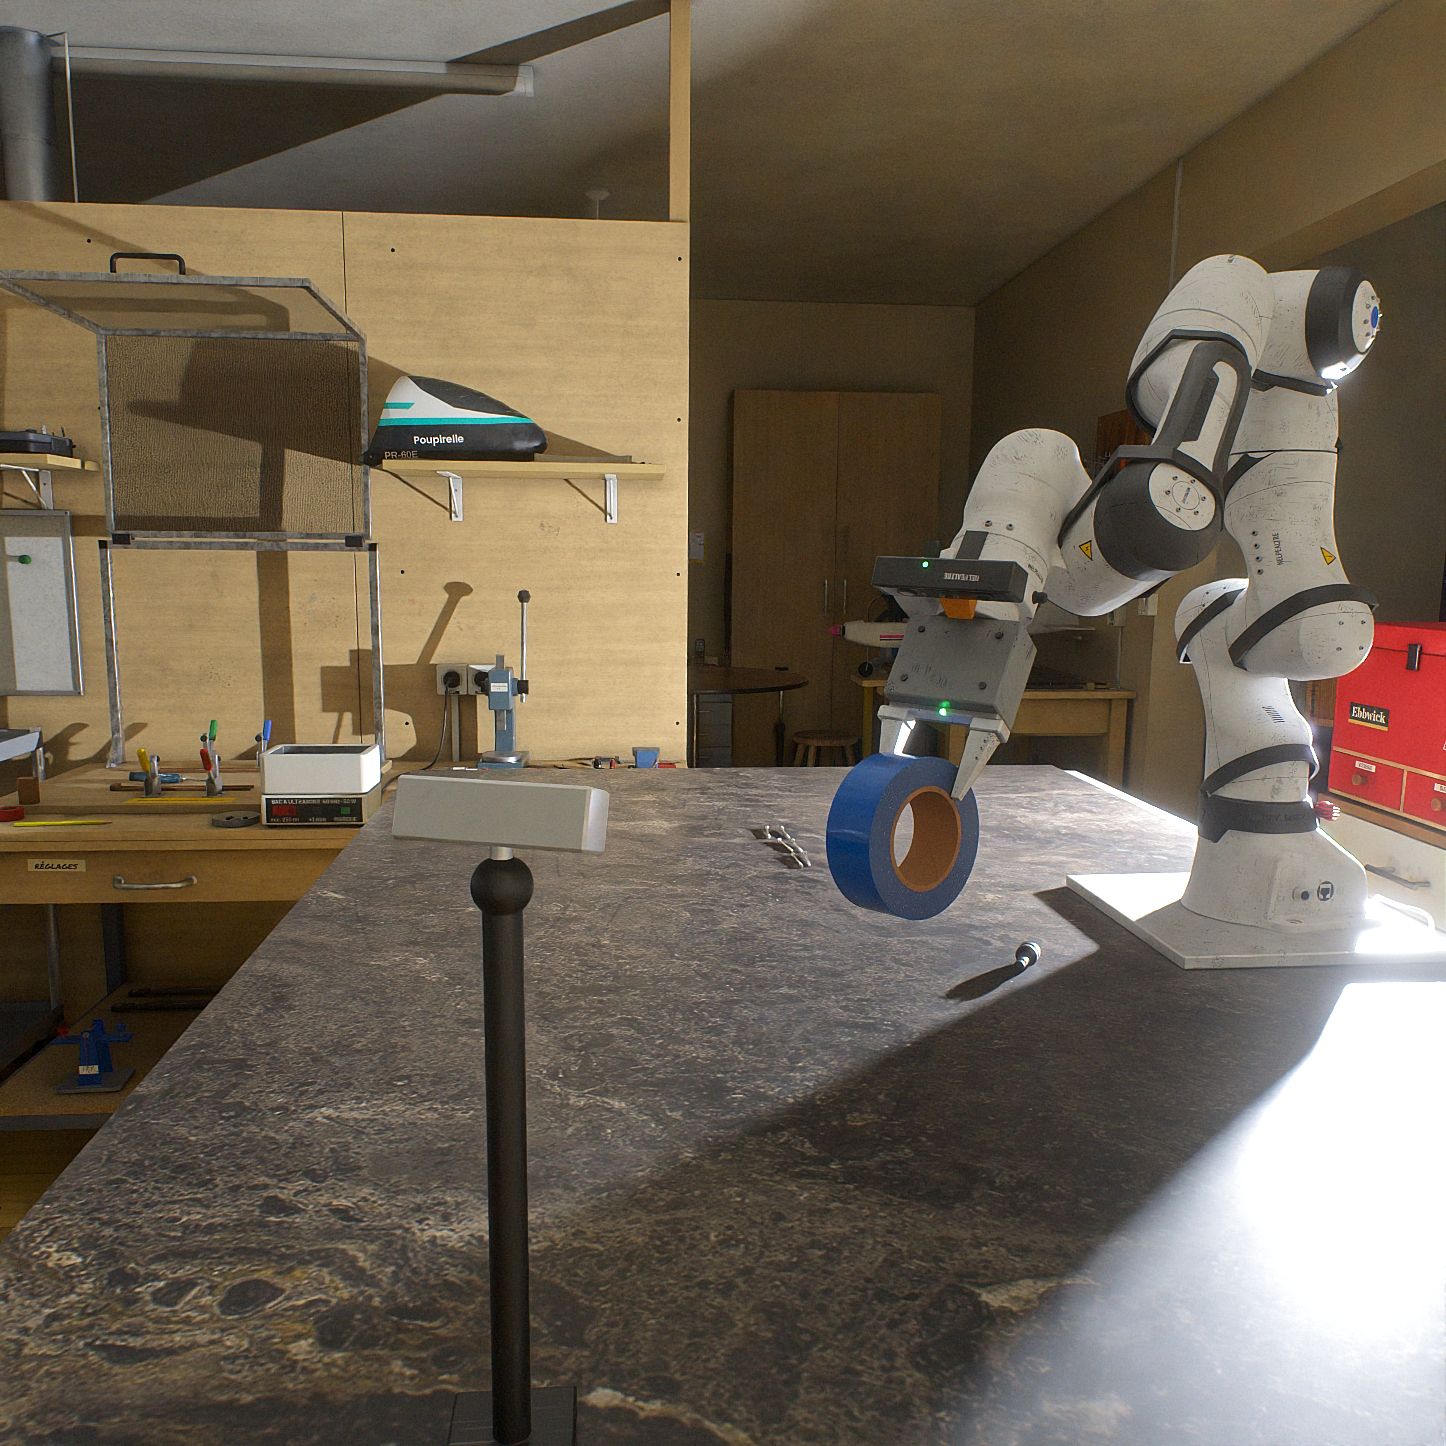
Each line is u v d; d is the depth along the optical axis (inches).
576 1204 30.17
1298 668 48.97
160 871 83.39
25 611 105.16
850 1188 31.07
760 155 145.00
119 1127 33.93
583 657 110.04
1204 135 136.57
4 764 107.39
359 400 101.38
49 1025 106.69
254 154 146.59
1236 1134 34.22
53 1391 23.28
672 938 51.16
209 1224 29.10
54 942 108.04
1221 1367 24.33
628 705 111.05
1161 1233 29.15
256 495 105.59
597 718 111.00
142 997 106.00
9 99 113.04
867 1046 40.09
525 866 20.10
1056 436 40.52
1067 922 53.99
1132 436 155.90
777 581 221.58
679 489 108.42
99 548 100.53
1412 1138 34.09
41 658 105.87
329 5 106.33
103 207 101.06
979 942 51.06
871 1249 28.35
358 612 107.82
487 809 19.51
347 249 103.09
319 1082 36.94
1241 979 46.88
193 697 107.81
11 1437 22.07
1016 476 39.70
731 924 53.18
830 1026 41.76
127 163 150.53
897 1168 32.12
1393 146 104.41
